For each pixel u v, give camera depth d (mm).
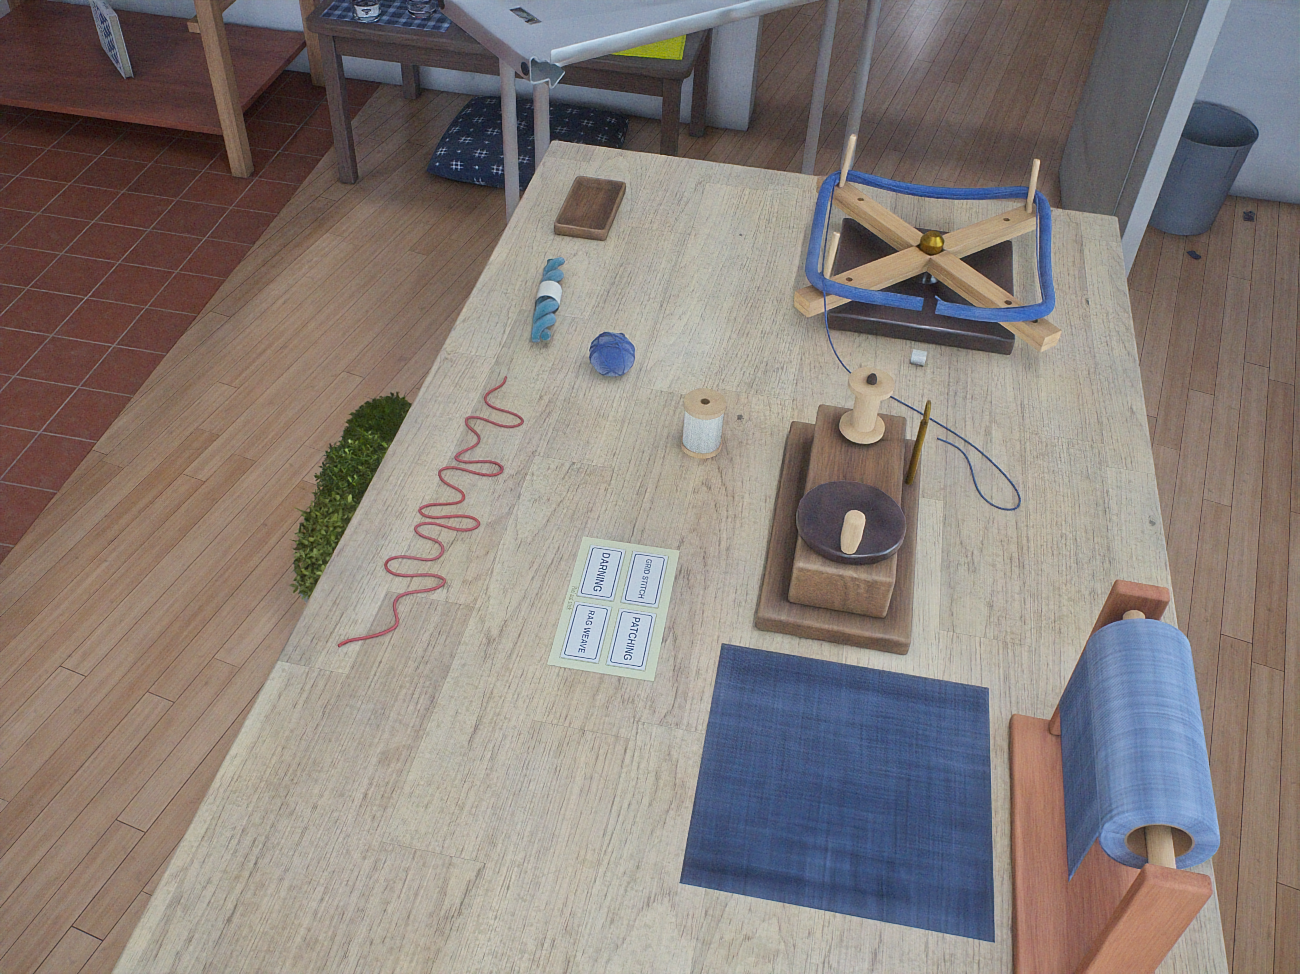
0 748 1990
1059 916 914
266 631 2183
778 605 1113
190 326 2811
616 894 929
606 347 1344
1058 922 911
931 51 4019
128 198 3189
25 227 3074
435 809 975
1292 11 3066
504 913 914
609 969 887
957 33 4129
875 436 1186
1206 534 2451
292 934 896
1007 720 1058
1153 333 2936
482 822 968
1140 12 2740
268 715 1033
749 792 996
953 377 1399
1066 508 1251
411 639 1097
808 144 2584
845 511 1112
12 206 3141
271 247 3054
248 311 2860
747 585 1159
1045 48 4070
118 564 2283
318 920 905
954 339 1430
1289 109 3232
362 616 1113
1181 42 2358
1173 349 2893
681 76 2864
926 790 1004
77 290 2892
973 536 1217
